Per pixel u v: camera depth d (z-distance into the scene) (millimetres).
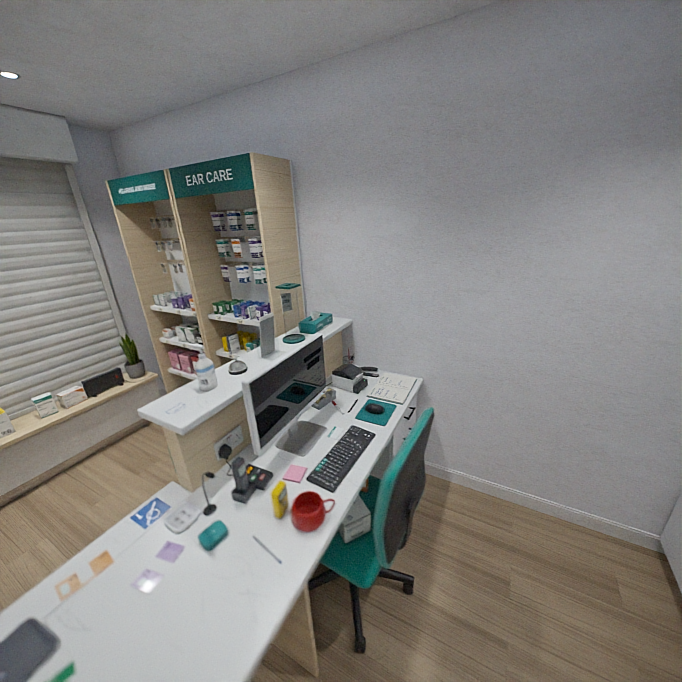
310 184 1873
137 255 2521
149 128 2355
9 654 761
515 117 1315
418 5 1222
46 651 762
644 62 1098
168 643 768
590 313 1421
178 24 1263
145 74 1659
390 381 1904
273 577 899
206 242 2229
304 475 1253
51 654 759
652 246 1247
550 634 1323
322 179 1825
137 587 889
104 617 827
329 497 1148
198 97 1992
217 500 1160
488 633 1336
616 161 1215
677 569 1401
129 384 2678
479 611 1411
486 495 1984
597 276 1363
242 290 2417
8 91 1774
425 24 1347
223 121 2018
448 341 1790
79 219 2482
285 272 1955
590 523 1735
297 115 1768
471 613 1405
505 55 1265
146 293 2623
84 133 2457
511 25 1228
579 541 1684
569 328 1480
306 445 1406
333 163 1761
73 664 739
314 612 1437
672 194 1173
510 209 1433
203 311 2284
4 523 1961
